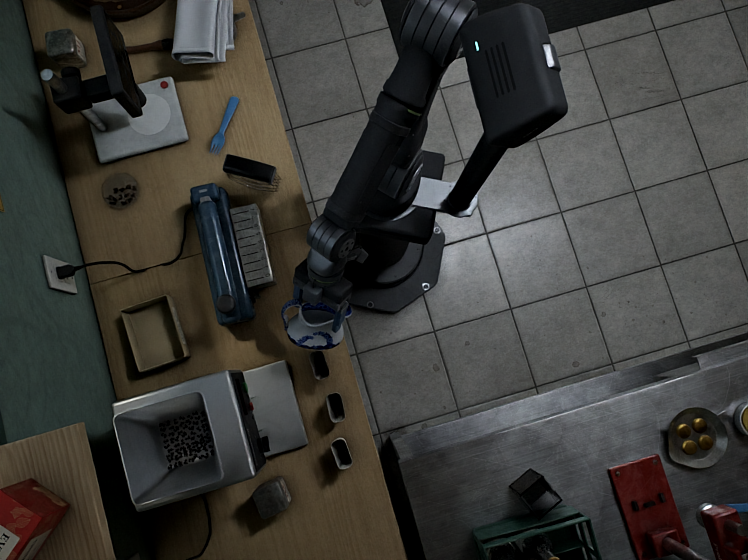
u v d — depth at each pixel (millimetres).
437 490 1418
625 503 1408
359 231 1578
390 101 1019
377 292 2313
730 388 1459
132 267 1502
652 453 1437
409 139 1188
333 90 2460
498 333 2348
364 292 2312
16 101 1390
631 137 2456
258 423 1438
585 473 1429
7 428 1002
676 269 2391
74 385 1277
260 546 1425
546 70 811
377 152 1050
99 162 1534
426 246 2338
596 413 1447
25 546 719
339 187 1089
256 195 1530
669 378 1494
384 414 2302
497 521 1406
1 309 1085
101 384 1410
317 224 1120
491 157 1147
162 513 1430
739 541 1081
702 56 2505
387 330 2342
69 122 1546
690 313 2370
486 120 849
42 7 1583
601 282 2380
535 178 2428
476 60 854
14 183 1268
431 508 1413
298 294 1289
